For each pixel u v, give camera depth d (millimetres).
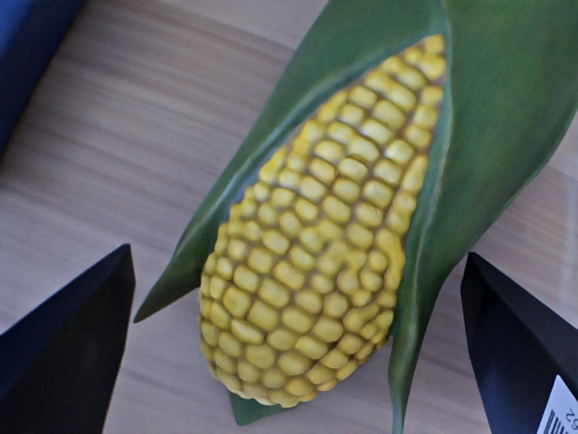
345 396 152
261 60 142
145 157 135
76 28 126
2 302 124
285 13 143
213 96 139
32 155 125
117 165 133
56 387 81
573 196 169
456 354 160
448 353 159
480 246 161
